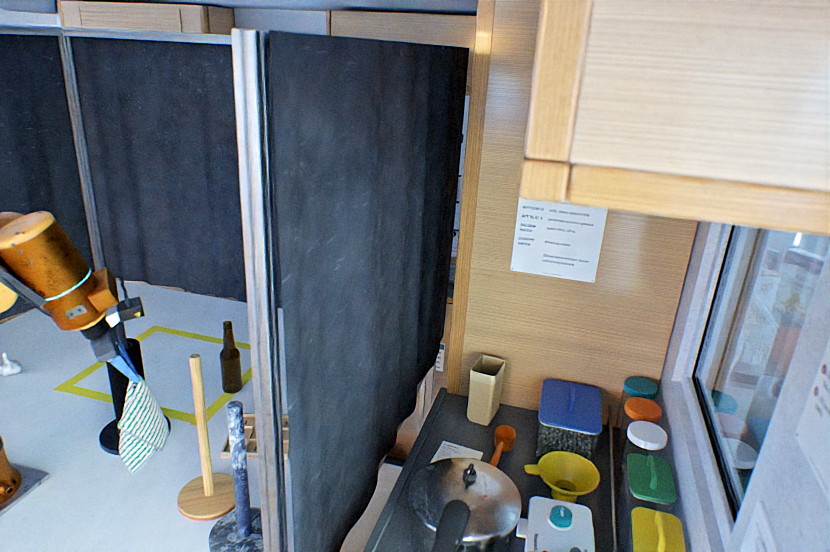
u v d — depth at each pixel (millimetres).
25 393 1673
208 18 2585
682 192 462
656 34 432
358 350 1127
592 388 1494
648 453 1440
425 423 1484
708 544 884
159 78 2107
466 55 1762
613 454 1430
